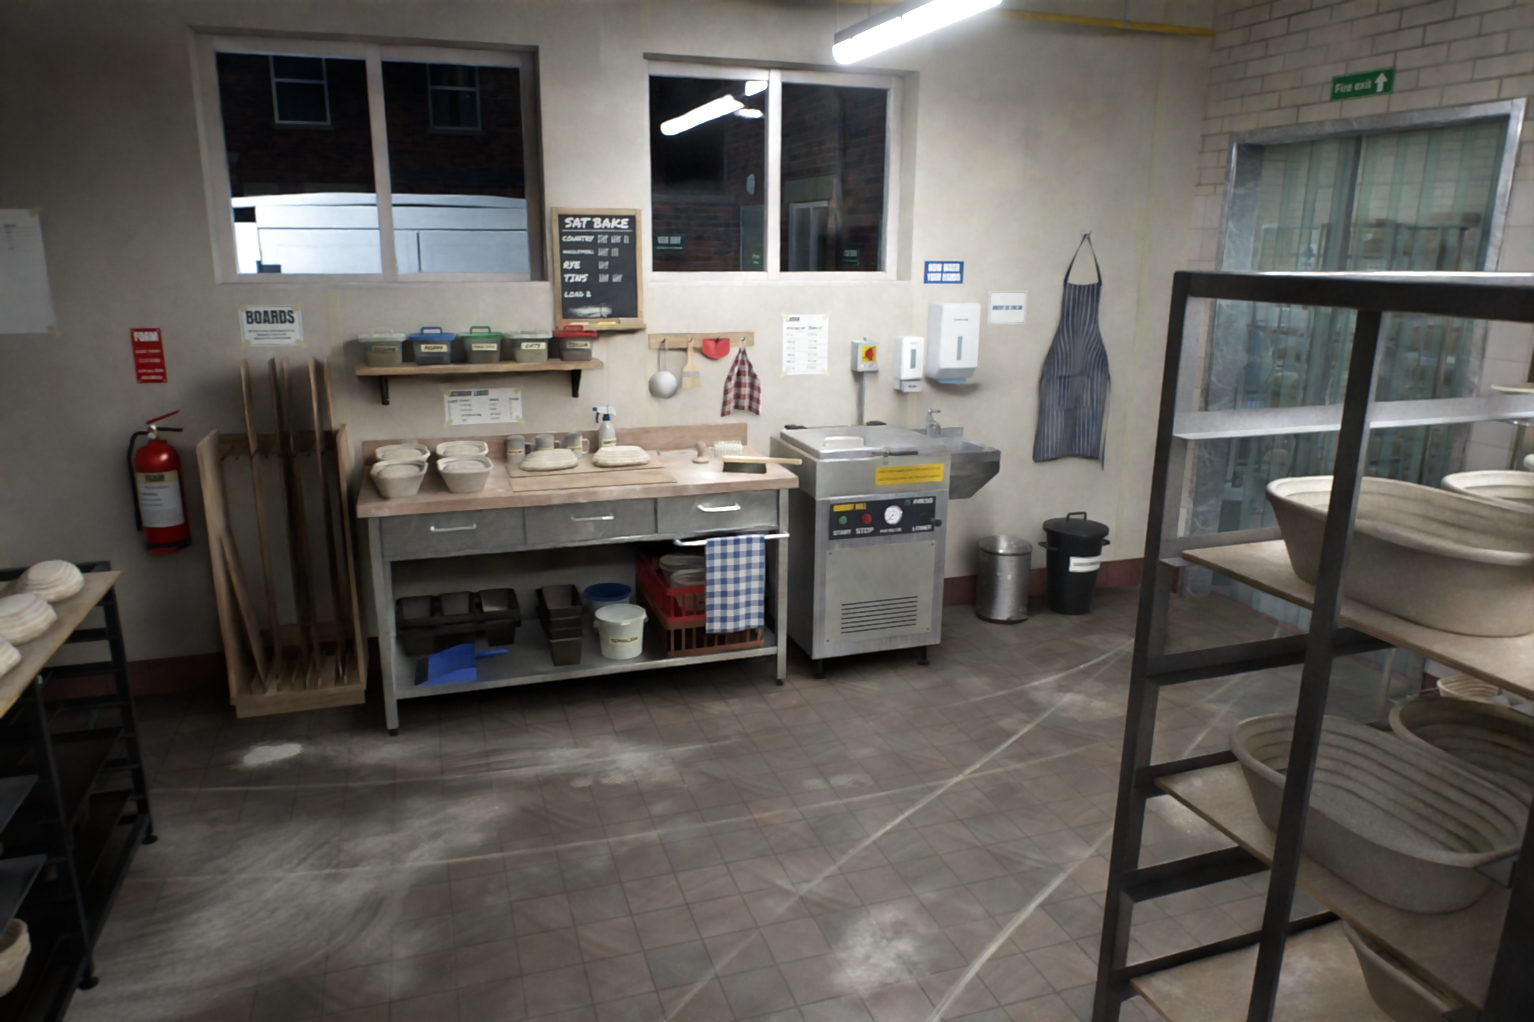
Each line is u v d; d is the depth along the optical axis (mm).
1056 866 2972
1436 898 911
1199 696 4102
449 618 3983
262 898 2785
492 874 2908
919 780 3444
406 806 3251
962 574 5080
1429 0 3747
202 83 3694
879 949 2615
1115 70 4673
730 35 4098
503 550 3671
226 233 3836
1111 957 1230
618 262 4166
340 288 3873
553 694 4066
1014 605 4839
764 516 3962
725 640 4047
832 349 4568
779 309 4444
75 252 3571
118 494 3802
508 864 2955
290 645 4135
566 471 3954
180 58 3530
